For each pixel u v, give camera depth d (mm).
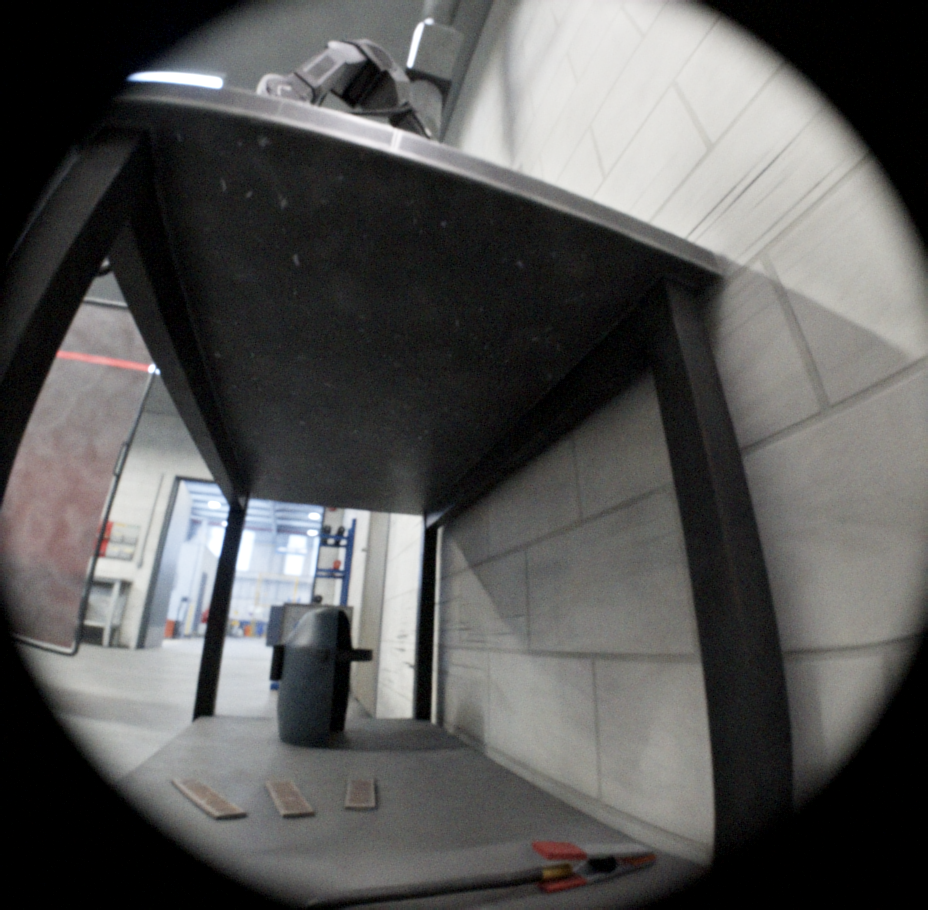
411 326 579
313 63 516
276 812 477
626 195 700
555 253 465
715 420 415
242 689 2892
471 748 861
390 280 503
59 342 273
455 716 1081
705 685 349
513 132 1365
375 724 1080
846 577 315
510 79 1504
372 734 964
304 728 818
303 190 393
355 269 487
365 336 598
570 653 665
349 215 421
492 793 592
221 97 321
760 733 296
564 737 638
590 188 822
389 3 2107
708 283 495
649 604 527
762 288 433
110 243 314
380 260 476
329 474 1109
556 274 492
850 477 326
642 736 492
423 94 1364
